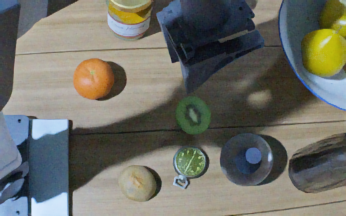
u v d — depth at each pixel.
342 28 0.665
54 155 0.625
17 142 0.614
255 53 0.722
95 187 0.632
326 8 0.690
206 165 0.660
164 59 0.700
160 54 0.701
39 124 0.635
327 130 0.699
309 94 0.713
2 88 0.262
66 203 0.608
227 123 0.682
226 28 0.471
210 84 0.697
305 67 0.679
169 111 0.677
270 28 0.739
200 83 0.542
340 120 0.708
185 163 0.646
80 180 0.632
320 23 0.702
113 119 0.663
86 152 0.644
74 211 0.618
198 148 0.655
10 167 0.457
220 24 0.472
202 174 0.656
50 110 0.655
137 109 0.672
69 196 0.623
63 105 0.660
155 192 0.640
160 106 0.677
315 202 0.663
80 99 0.666
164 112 0.675
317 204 0.664
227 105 0.690
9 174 0.473
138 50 0.699
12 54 0.237
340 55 0.635
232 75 0.706
